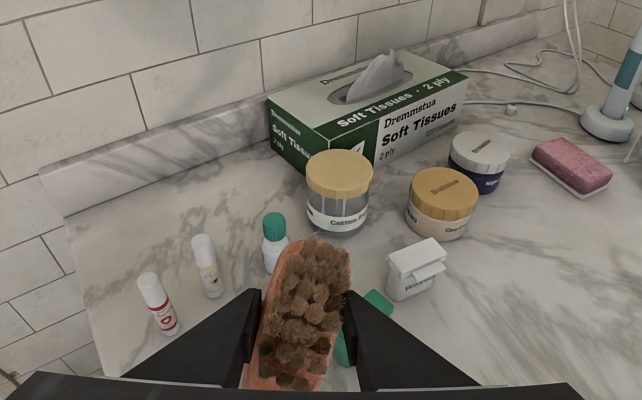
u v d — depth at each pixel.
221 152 0.475
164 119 0.430
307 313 0.120
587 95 0.583
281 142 0.459
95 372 0.587
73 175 0.382
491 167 0.383
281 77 0.491
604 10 0.912
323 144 0.381
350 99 0.437
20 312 0.449
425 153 0.473
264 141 0.503
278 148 0.472
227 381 0.085
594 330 0.282
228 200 0.417
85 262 0.355
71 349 0.531
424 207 0.345
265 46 0.454
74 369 0.556
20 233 0.400
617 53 0.925
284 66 0.484
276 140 0.468
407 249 0.300
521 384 0.255
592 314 0.293
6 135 0.342
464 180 0.362
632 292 0.305
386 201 0.408
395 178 0.437
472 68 0.662
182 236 0.378
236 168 0.460
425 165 0.454
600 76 0.634
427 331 0.293
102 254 0.362
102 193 0.412
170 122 0.436
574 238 0.358
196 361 0.091
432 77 0.471
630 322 0.283
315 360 0.112
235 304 0.125
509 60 0.689
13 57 0.313
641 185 0.412
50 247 0.430
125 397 0.056
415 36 0.593
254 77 0.468
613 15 0.897
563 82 0.619
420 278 0.282
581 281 0.319
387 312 0.259
